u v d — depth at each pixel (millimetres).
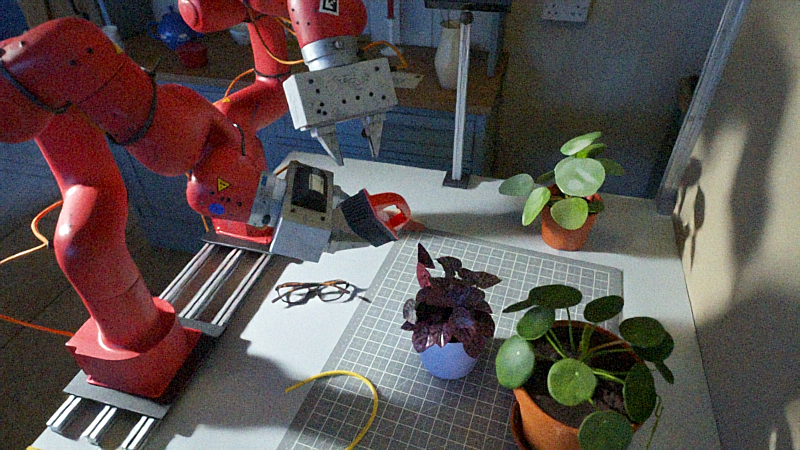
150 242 2359
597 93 1837
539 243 1065
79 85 522
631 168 1975
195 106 627
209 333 857
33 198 2700
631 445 719
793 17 711
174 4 2065
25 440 1628
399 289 963
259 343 872
